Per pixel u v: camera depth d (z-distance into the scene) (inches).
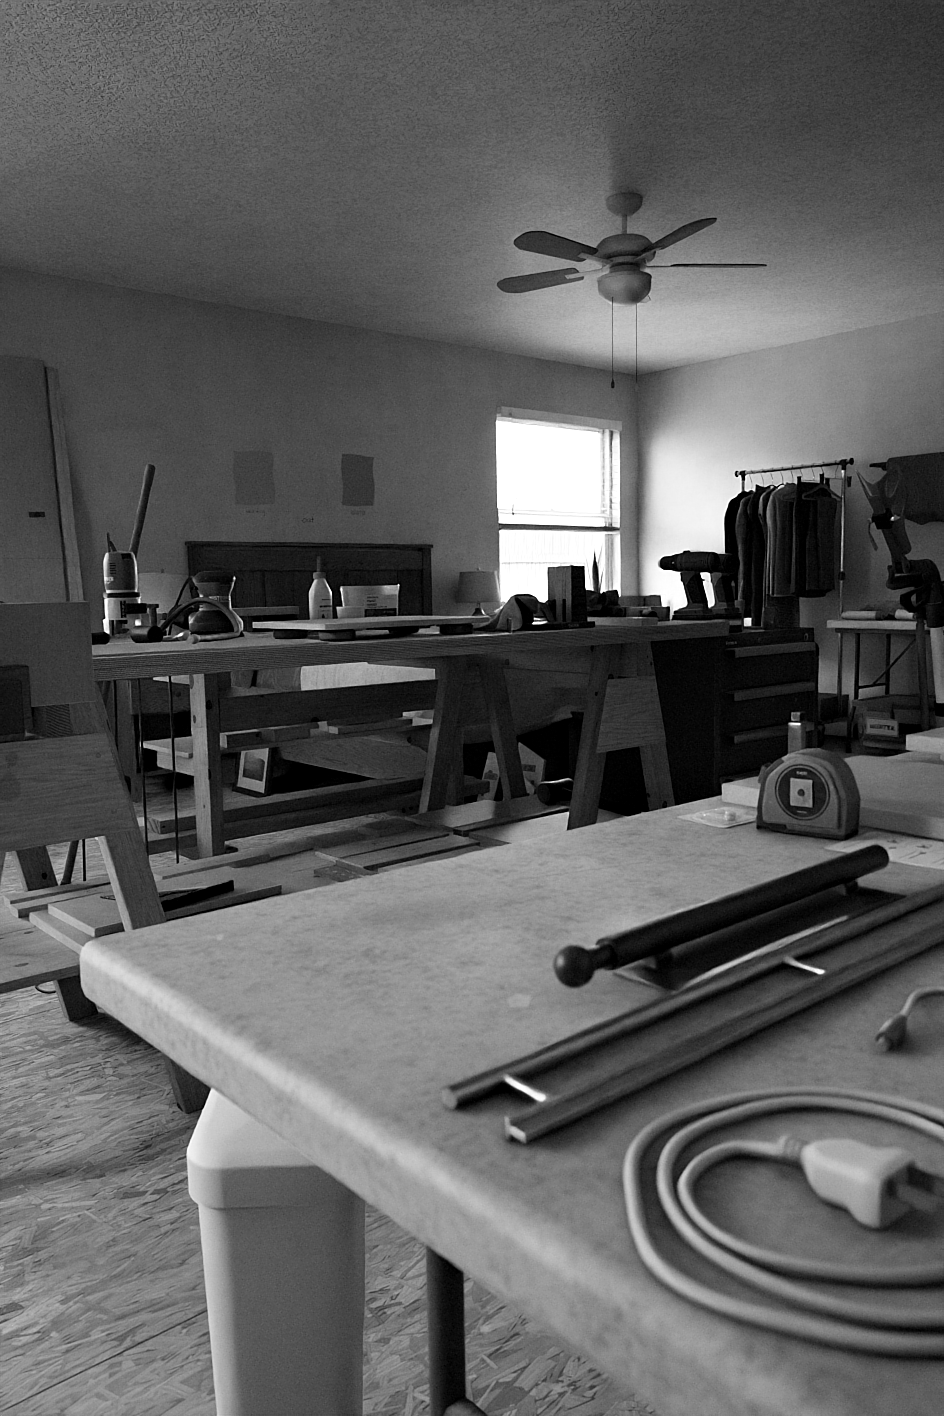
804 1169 15.81
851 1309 12.85
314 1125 19.12
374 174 151.69
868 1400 11.65
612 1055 20.29
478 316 232.56
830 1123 17.60
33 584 192.63
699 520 289.89
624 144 142.95
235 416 222.32
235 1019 22.33
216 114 131.66
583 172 152.40
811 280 209.48
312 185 155.38
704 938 26.50
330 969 25.16
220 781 109.92
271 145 141.14
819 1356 12.32
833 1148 15.57
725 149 145.23
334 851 102.75
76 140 138.45
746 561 256.59
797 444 265.53
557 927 27.93
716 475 284.48
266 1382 35.45
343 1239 35.31
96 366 202.96
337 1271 35.28
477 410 264.47
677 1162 16.50
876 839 36.55
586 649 109.78
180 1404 50.55
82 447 202.33
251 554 224.00
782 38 115.79
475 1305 57.12
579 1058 20.19
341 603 239.95
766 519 252.37
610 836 37.89
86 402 202.22
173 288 206.73
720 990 22.98
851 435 254.49
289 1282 34.99
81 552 203.61
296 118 133.20
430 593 255.18
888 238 184.52
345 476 240.83
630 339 257.18
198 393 216.67
